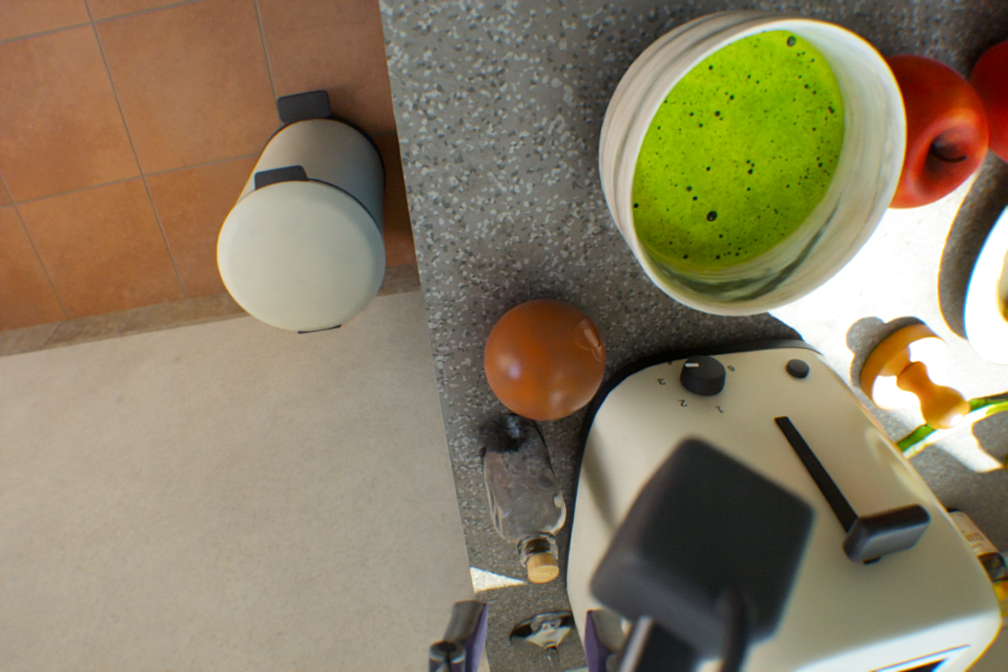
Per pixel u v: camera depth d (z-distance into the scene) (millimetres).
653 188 252
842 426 295
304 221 833
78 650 639
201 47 1004
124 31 962
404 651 638
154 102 1042
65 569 735
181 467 888
